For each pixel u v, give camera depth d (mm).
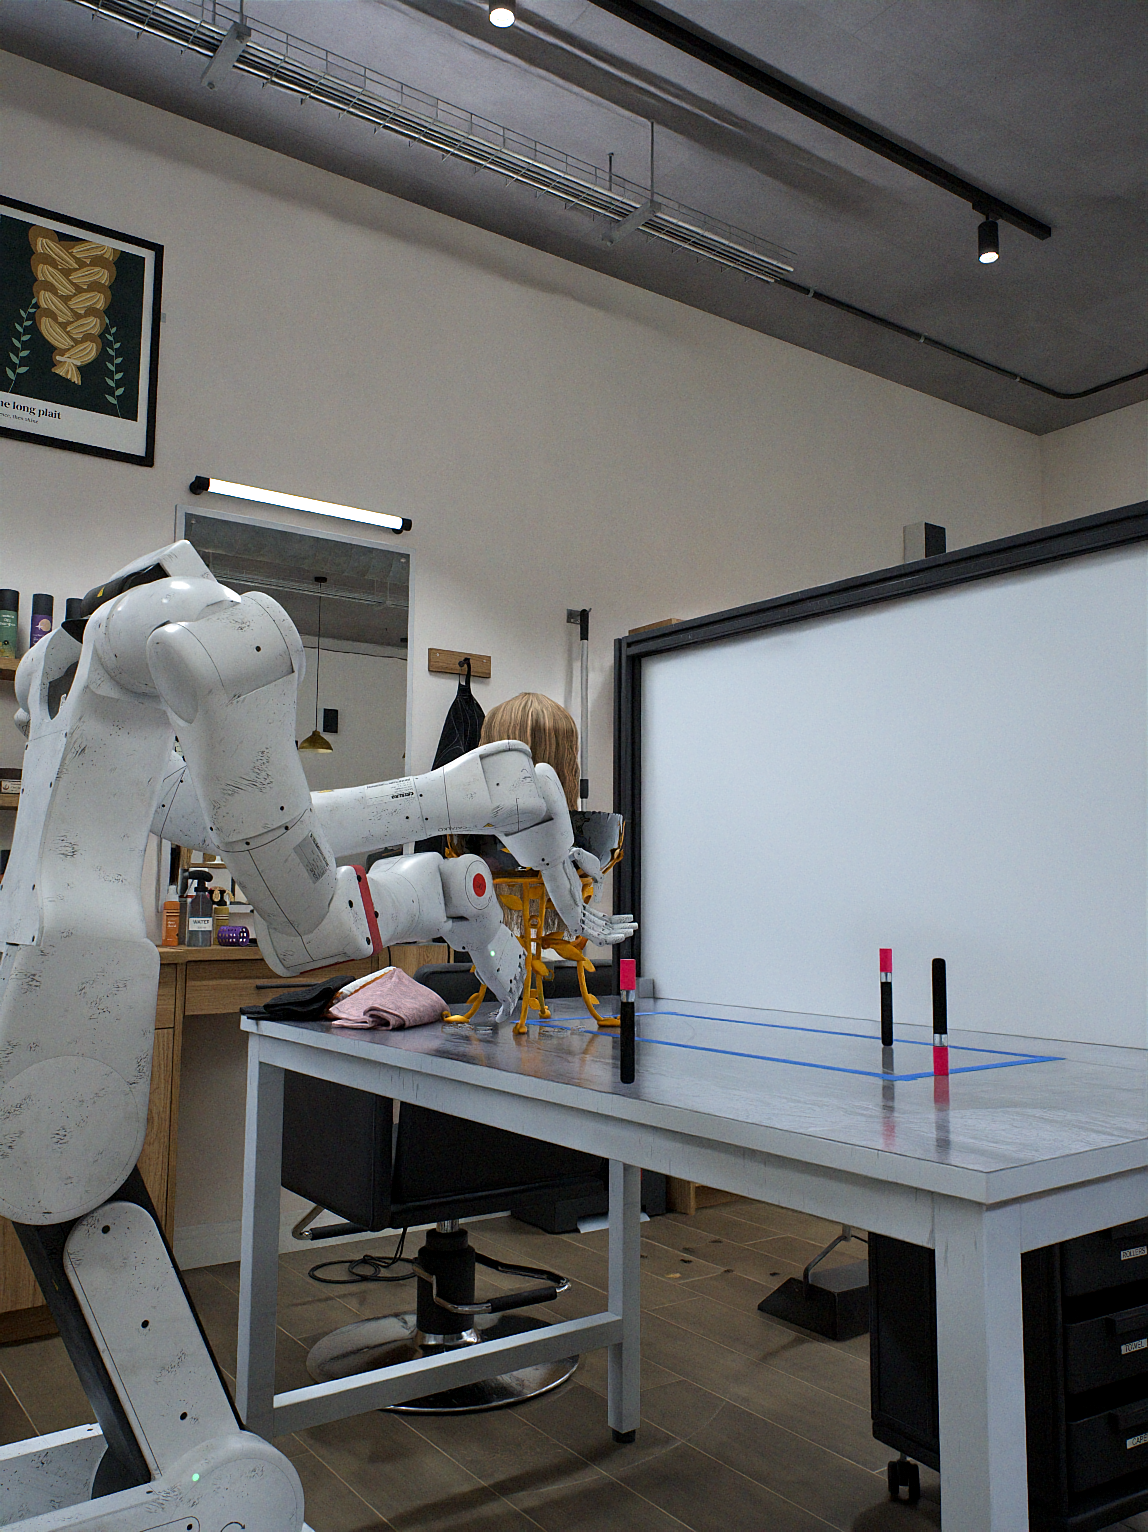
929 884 1828
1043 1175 880
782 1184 1001
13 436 3143
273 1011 1826
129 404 3332
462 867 1463
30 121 3255
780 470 4804
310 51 3226
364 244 3810
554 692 4087
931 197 3873
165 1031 2890
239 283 3559
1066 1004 1639
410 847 3728
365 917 1143
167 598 1038
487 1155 2416
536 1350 2114
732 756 2183
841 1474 2103
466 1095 1389
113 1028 1105
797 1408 2374
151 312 3389
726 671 2211
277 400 3598
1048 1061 1426
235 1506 1140
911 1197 900
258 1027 1841
